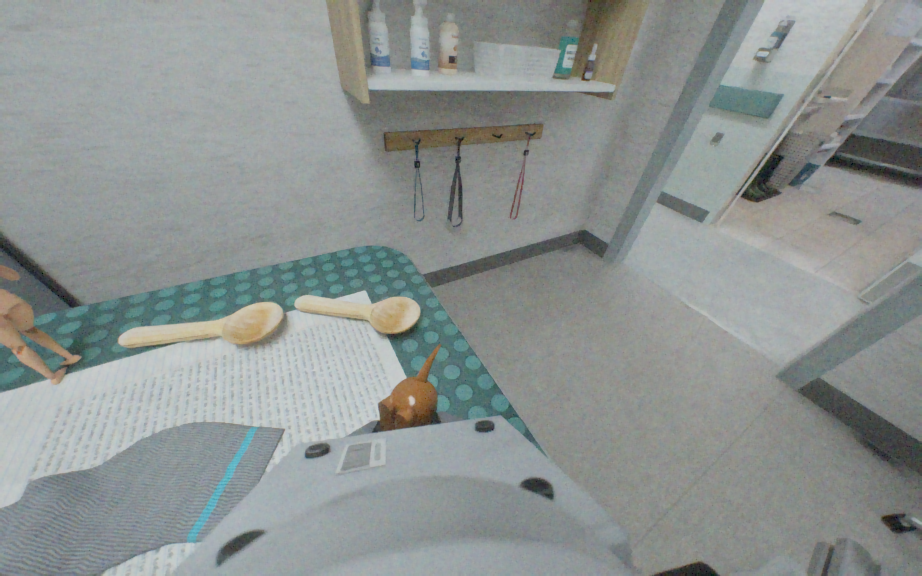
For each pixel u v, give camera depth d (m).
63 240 0.793
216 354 0.320
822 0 1.712
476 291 1.641
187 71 0.721
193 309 0.364
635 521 0.899
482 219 1.517
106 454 0.242
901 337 1.024
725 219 2.645
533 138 1.343
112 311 0.352
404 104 1.006
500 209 1.538
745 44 2.026
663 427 1.132
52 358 0.302
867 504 0.985
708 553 0.855
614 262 1.939
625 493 0.954
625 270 1.912
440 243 1.474
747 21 1.170
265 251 1.074
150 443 0.247
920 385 1.018
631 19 1.001
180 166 0.820
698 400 1.232
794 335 1.576
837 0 1.670
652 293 1.753
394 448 0.077
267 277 0.419
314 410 0.282
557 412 1.143
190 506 0.218
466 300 1.580
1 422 0.254
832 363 1.184
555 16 1.078
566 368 1.301
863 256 2.319
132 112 0.717
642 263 1.991
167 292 0.382
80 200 0.764
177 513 0.215
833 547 0.223
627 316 1.585
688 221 2.551
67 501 0.207
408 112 1.028
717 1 1.178
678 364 1.367
